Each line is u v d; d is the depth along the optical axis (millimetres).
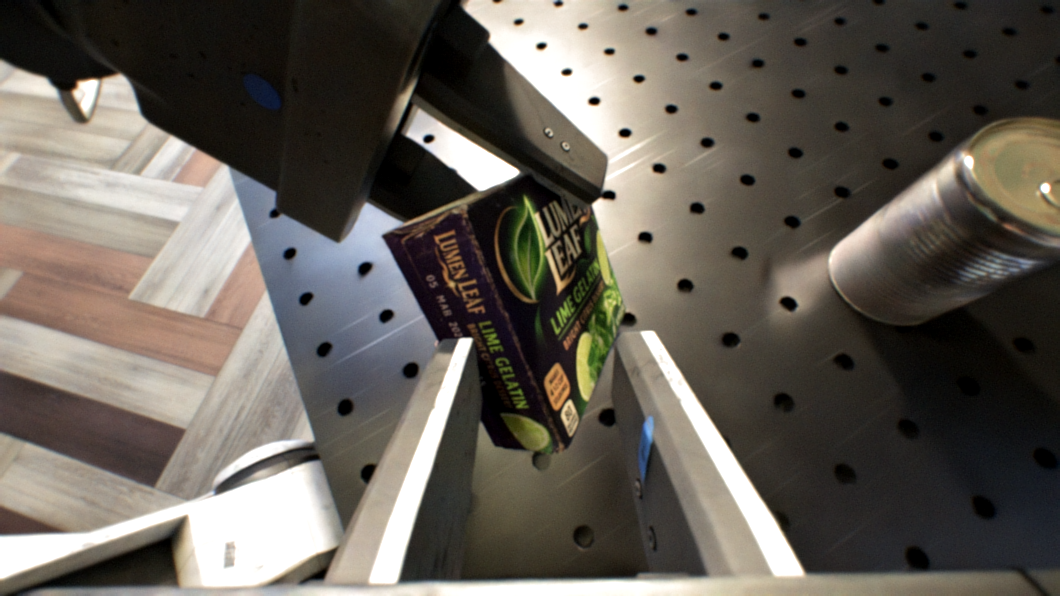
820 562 224
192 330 1216
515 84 115
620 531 238
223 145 120
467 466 80
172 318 1239
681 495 51
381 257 330
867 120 344
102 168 1535
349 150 106
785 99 361
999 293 275
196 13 86
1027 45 362
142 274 1317
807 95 361
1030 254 186
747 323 282
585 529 250
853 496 235
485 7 453
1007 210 180
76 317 1271
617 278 304
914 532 226
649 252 311
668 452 57
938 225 207
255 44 89
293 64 88
